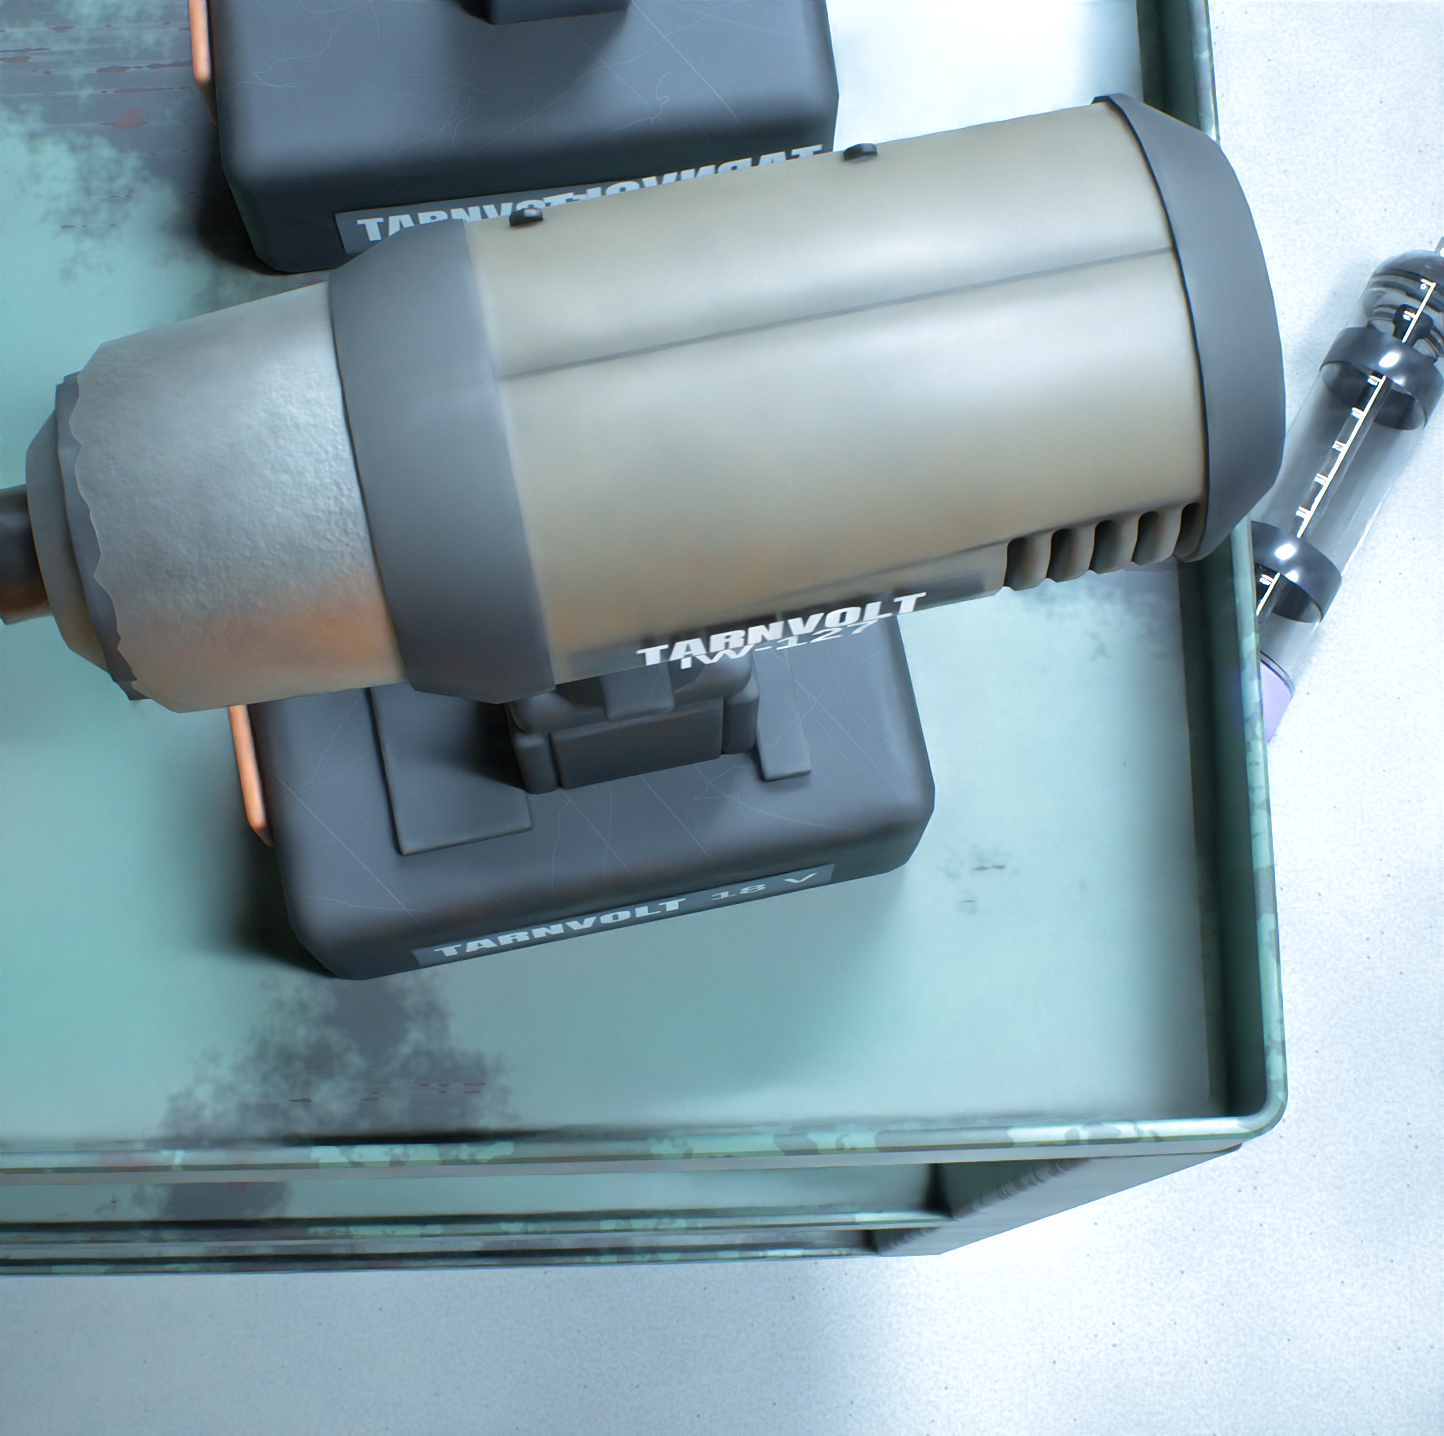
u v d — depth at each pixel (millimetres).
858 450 370
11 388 611
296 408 371
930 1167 939
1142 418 373
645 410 367
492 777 534
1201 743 596
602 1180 937
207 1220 934
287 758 539
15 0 629
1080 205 373
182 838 592
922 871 592
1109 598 603
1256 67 1572
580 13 567
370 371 369
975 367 369
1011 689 599
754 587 379
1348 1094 1460
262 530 370
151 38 628
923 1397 1429
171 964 587
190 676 381
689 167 580
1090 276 370
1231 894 577
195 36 574
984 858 592
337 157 564
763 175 385
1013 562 398
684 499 370
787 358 368
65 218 619
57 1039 584
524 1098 582
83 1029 584
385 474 367
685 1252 1252
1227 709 576
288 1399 1427
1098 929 590
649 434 367
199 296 616
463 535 367
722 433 368
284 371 373
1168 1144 552
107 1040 584
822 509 373
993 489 375
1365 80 1571
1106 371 370
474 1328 1435
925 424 370
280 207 575
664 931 589
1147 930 590
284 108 565
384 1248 1289
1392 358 1474
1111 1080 583
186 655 378
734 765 539
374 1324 1435
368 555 372
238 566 371
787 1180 938
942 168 379
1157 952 589
